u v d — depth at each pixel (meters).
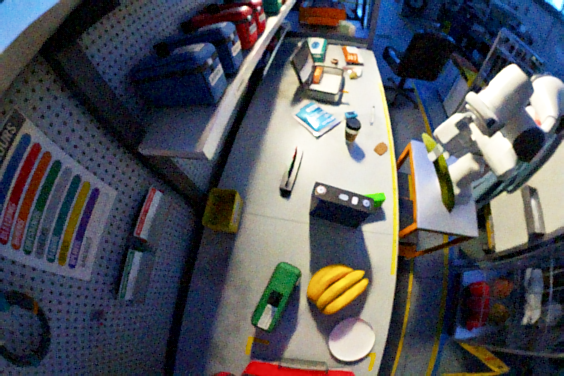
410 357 1.015
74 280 0.229
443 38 1.019
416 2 3.213
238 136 0.862
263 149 0.817
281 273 0.501
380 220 0.648
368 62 1.048
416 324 1.130
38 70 0.106
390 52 1.695
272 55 0.889
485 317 0.790
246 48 0.451
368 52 1.107
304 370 0.425
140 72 0.291
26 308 0.086
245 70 0.414
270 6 0.570
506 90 0.173
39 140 0.150
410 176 1.651
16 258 0.105
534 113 0.247
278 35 0.986
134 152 0.370
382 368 1.019
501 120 0.206
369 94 0.911
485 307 0.829
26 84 0.094
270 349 0.511
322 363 0.460
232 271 0.629
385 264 0.585
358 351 0.473
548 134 0.138
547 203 0.431
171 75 0.291
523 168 0.609
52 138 0.177
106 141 0.302
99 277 0.297
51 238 0.186
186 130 0.352
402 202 1.240
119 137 0.317
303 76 0.874
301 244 0.646
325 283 0.523
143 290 0.398
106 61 0.240
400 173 1.675
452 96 1.741
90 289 0.266
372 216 0.658
